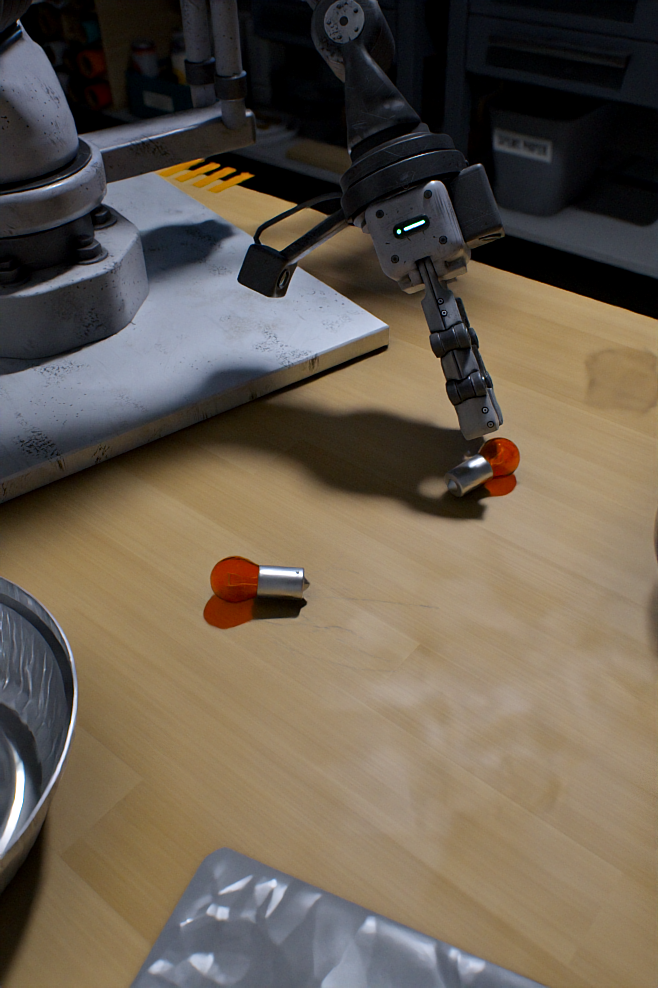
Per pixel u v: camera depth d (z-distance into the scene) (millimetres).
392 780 359
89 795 357
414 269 462
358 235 740
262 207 788
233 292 637
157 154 635
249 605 432
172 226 724
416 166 451
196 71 655
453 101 2009
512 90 2154
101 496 496
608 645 408
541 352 597
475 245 490
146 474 510
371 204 462
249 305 622
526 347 602
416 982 300
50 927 318
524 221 2155
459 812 348
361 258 708
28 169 531
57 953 311
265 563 454
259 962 306
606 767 361
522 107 2211
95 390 547
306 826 345
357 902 322
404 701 388
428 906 320
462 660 404
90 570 453
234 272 660
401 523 474
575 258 2436
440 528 470
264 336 590
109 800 355
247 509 485
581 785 355
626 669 398
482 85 2743
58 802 355
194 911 319
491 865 331
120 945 313
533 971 303
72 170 549
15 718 385
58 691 354
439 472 505
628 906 319
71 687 344
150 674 402
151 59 2695
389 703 387
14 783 360
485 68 1919
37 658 372
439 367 586
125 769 366
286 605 432
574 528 467
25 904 325
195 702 390
